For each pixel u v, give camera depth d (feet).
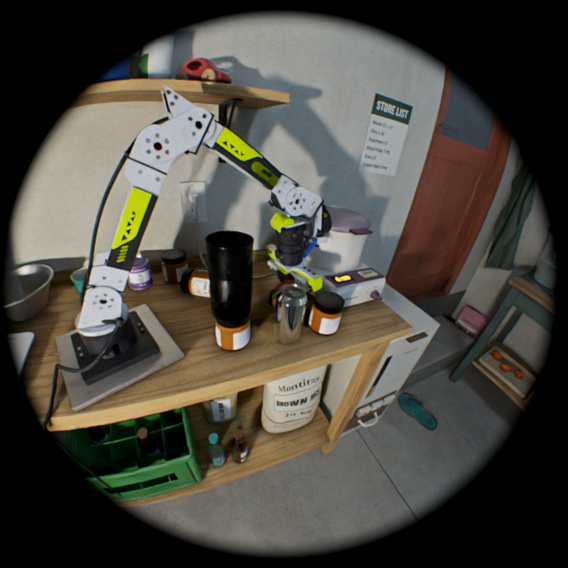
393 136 2.694
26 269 1.806
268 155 2.303
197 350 1.623
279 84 1.983
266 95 1.455
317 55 1.941
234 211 2.475
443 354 4.698
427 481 3.174
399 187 3.157
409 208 3.444
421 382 4.847
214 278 1.671
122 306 1.459
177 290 2.188
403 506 2.874
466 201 4.307
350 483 3.185
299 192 1.436
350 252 2.116
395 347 2.668
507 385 3.910
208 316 1.928
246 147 1.164
